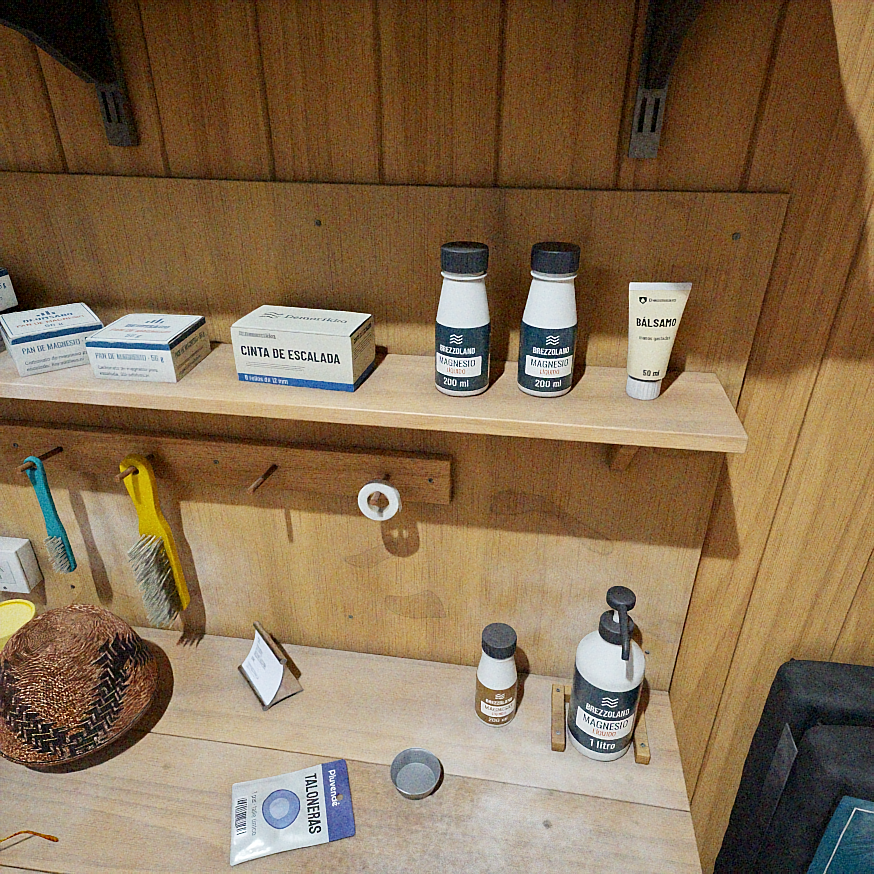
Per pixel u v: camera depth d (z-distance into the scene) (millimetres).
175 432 881
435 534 895
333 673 989
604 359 742
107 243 768
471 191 679
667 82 609
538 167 671
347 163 698
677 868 753
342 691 960
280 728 907
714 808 1089
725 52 603
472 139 668
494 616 949
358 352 682
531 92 641
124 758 869
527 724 913
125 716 849
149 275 779
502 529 874
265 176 717
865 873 785
